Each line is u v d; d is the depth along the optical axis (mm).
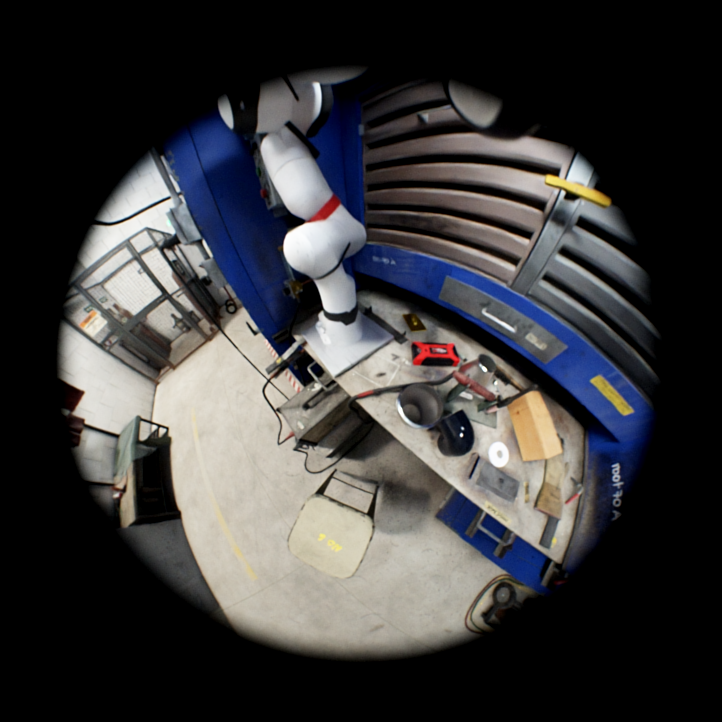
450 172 184
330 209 234
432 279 435
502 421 347
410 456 1042
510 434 319
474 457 301
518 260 240
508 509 200
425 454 324
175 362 1787
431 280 440
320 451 808
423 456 322
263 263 397
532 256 187
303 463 1027
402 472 972
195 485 771
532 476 231
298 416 652
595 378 159
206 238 226
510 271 254
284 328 622
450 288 406
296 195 186
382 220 411
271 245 376
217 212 203
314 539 362
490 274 301
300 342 548
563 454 223
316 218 248
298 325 645
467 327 607
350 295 394
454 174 182
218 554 445
